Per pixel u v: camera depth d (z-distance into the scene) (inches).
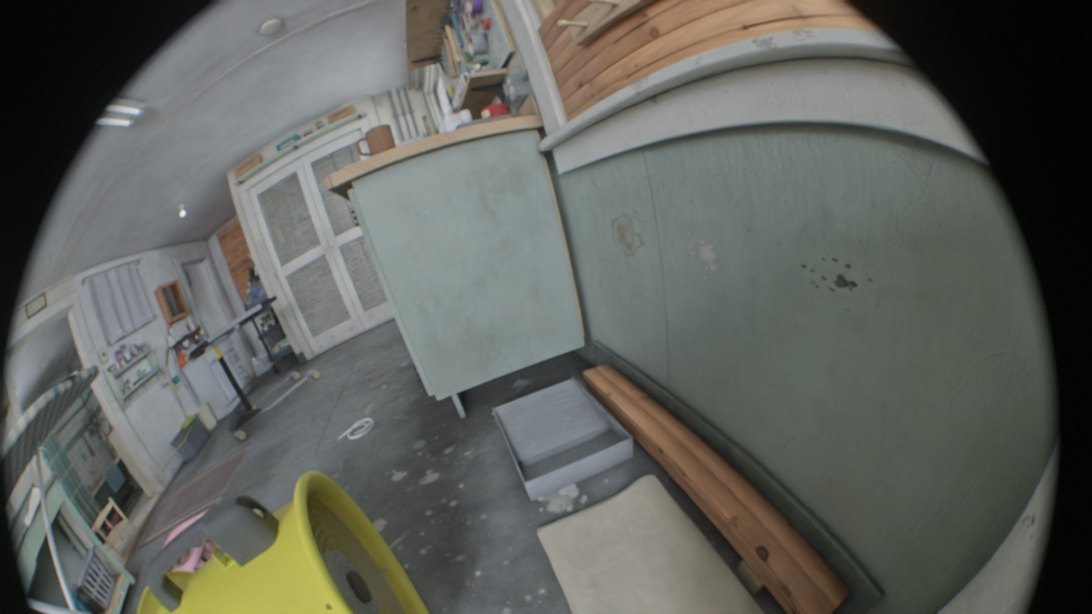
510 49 20.49
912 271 5.31
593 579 22.51
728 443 22.90
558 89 20.68
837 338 11.00
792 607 13.66
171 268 74.89
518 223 33.76
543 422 37.22
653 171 17.97
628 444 30.38
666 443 26.67
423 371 40.22
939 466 6.06
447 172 28.22
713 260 17.56
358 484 39.21
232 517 9.70
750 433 20.61
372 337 105.69
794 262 11.72
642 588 20.89
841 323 10.42
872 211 5.89
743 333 17.91
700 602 18.56
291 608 9.73
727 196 13.58
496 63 24.75
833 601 11.91
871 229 6.45
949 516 5.29
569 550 25.04
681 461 24.65
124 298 45.55
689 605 18.73
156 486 62.22
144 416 60.17
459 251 33.71
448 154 27.03
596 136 20.19
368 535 21.45
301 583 10.27
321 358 109.14
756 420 19.56
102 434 66.98
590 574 22.91
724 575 19.03
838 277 9.48
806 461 15.68
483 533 28.78
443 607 23.44
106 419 67.76
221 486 50.83
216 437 83.05
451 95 45.56
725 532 20.61
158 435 66.79
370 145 23.61
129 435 50.73
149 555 37.04
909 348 6.87
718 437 23.95
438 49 35.88
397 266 32.43
